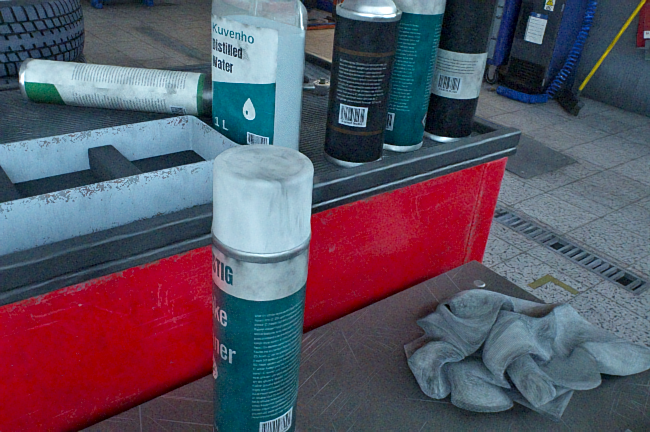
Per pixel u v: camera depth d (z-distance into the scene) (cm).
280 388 44.0
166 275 52.2
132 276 50.1
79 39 207.8
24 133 67.8
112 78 72.8
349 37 60.1
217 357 43.6
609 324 211.0
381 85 62.5
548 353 57.1
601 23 442.9
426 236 74.6
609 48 410.9
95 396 53.1
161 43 507.3
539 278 233.4
